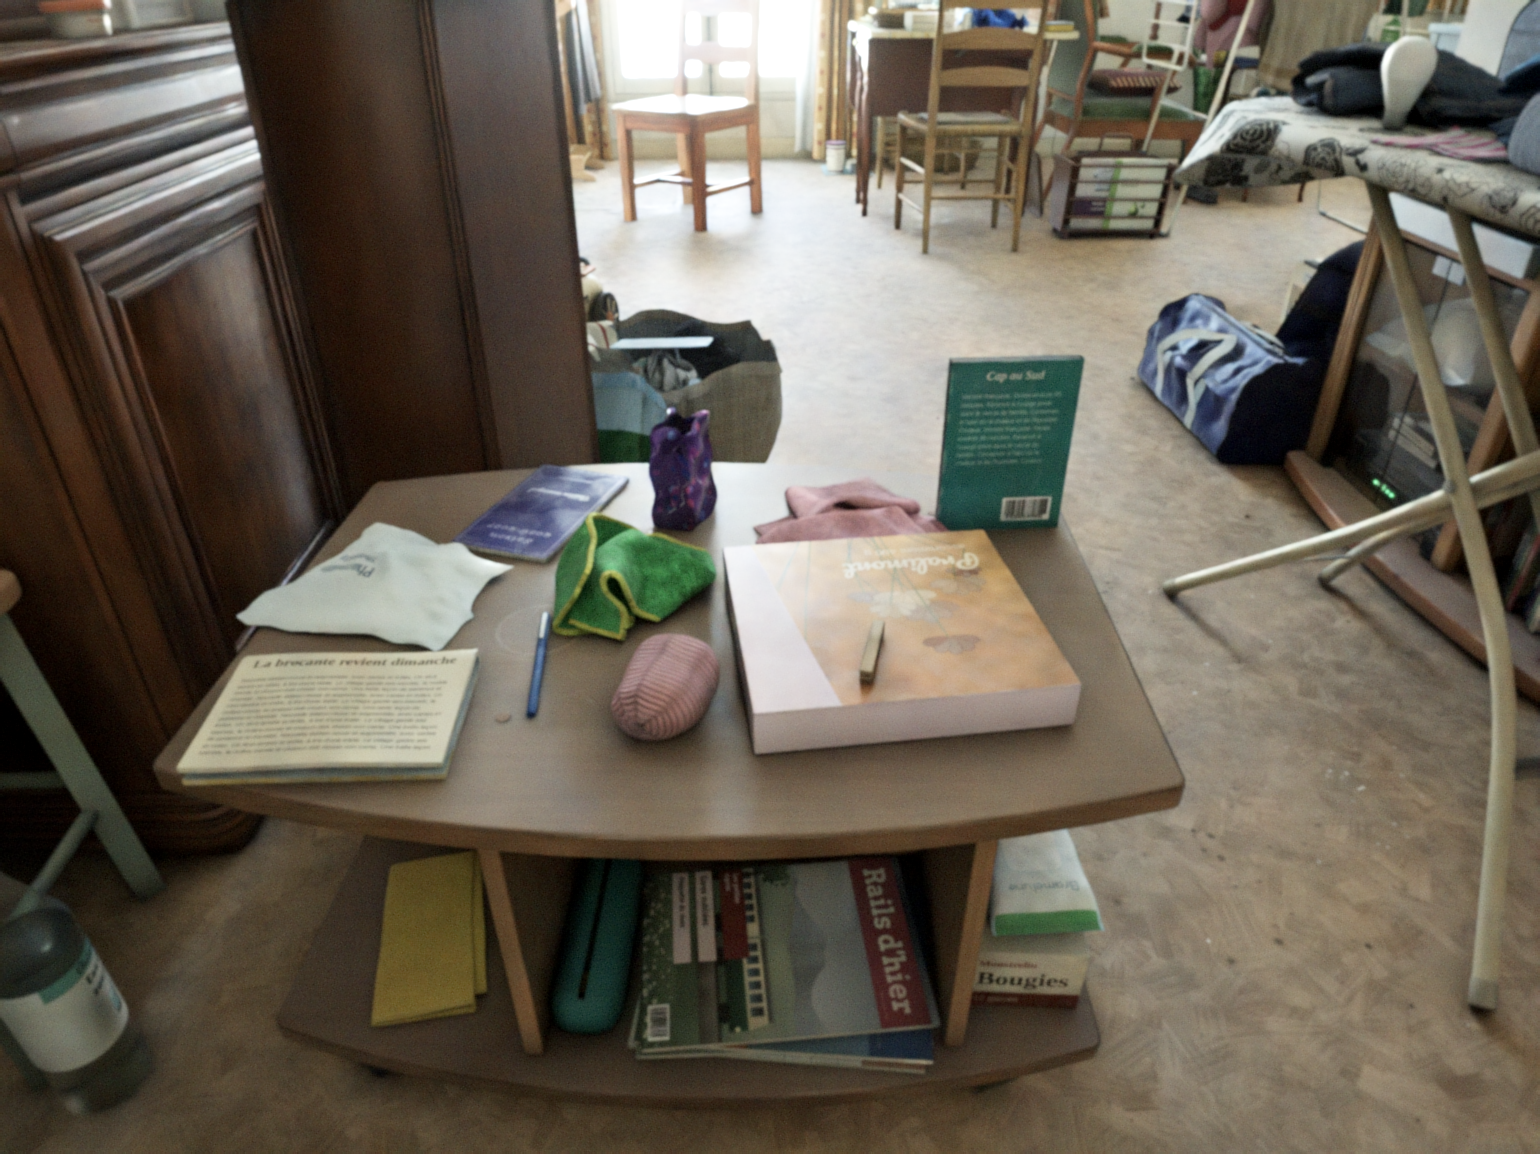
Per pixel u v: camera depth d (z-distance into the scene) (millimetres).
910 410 2465
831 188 4887
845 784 747
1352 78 1316
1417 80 1194
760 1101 884
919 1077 898
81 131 949
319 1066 999
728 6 4035
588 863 1051
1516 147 984
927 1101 970
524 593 974
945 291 3351
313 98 1083
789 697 765
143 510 1064
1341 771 1363
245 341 1316
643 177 5168
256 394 1346
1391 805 1306
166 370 1131
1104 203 3916
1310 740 1418
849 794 738
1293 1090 972
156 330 1111
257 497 1346
